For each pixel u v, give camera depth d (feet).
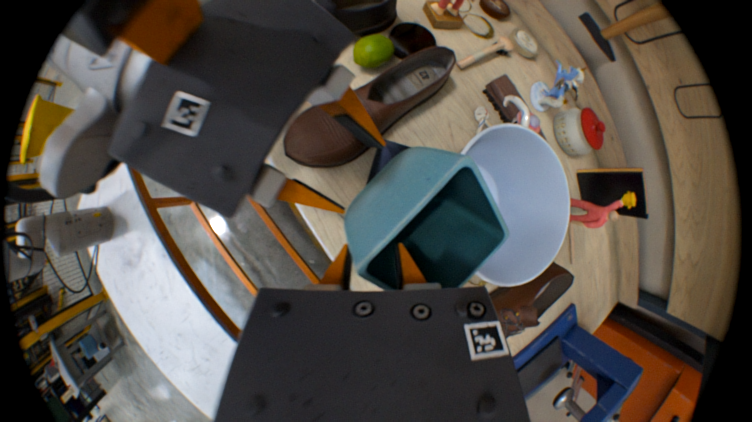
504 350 0.227
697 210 0.395
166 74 0.166
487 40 1.139
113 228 1.140
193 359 1.348
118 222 1.142
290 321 0.275
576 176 1.326
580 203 1.038
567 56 1.004
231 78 0.222
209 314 1.312
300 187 0.396
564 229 0.801
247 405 0.175
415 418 0.177
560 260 1.404
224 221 3.992
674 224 0.740
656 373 0.738
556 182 0.815
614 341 1.547
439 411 0.181
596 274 1.482
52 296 3.260
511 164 1.010
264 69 0.240
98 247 1.132
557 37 0.953
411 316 0.281
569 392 1.018
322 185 1.204
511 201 1.143
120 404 4.422
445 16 1.010
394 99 1.101
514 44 1.119
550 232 0.867
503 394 0.184
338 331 0.265
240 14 0.184
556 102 1.049
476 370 0.213
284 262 4.198
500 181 1.178
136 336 1.278
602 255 1.463
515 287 1.266
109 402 4.375
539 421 2.931
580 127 1.022
